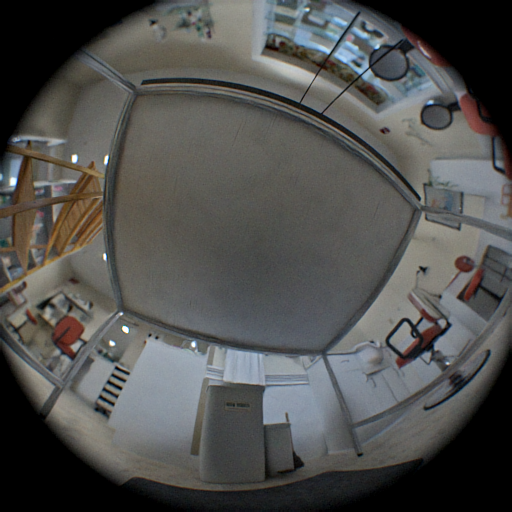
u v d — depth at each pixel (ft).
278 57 2.678
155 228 1.699
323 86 3.561
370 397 2.094
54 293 5.189
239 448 1.063
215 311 2.298
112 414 1.004
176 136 1.265
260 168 1.493
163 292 2.119
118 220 1.600
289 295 2.215
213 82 0.965
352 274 2.129
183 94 1.029
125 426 0.951
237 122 1.259
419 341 1.850
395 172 1.415
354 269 2.092
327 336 2.797
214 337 2.602
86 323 5.748
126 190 1.451
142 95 0.920
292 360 4.143
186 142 1.311
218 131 1.291
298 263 1.992
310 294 2.234
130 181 1.412
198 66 3.403
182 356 3.169
